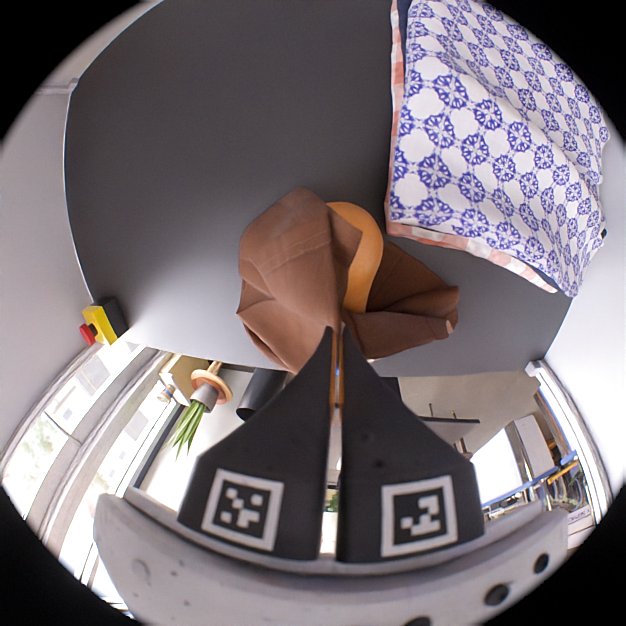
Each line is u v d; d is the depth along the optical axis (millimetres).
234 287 199
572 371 115
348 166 129
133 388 764
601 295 71
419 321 134
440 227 99
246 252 133
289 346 196
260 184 144
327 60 77
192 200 156
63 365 186
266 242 122
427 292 159
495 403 1356
